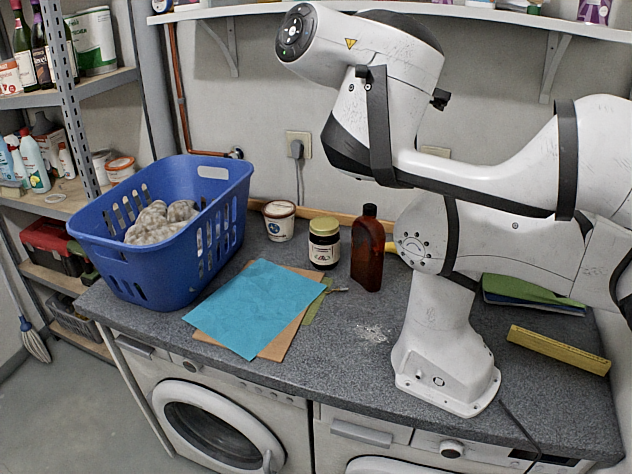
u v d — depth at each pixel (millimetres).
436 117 980
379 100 367
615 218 292
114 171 1304
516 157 328
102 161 1356
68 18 1026
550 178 303
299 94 1081
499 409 644
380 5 691
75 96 974
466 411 639
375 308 887
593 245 405
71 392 1678
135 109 1316
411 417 651
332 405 712
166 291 835
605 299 401
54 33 845
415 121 391
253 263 1034
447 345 643
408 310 680
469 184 352
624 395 593
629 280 360
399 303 898
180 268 821
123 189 992
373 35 357
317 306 897
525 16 602
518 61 826
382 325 842
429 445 740
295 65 393
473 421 630
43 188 1371
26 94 1024
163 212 1031
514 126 913
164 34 1116
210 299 919
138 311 890
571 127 280
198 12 822
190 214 1051
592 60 750
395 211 1172
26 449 1386
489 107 914
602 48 725
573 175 286
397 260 1038
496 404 654
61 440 1449
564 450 567
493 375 699
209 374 929
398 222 516
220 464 1178
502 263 481
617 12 673
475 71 880
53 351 1894
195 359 804
